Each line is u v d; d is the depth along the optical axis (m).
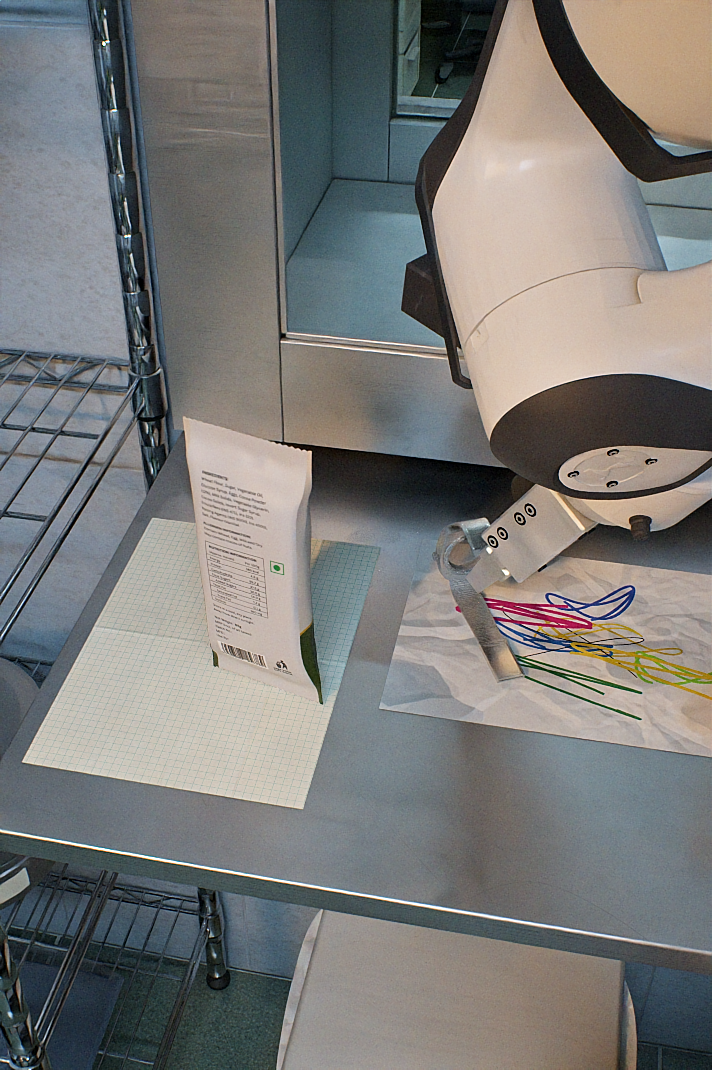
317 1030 1.151
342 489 0.940
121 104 0.919
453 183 0.550
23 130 0.981
